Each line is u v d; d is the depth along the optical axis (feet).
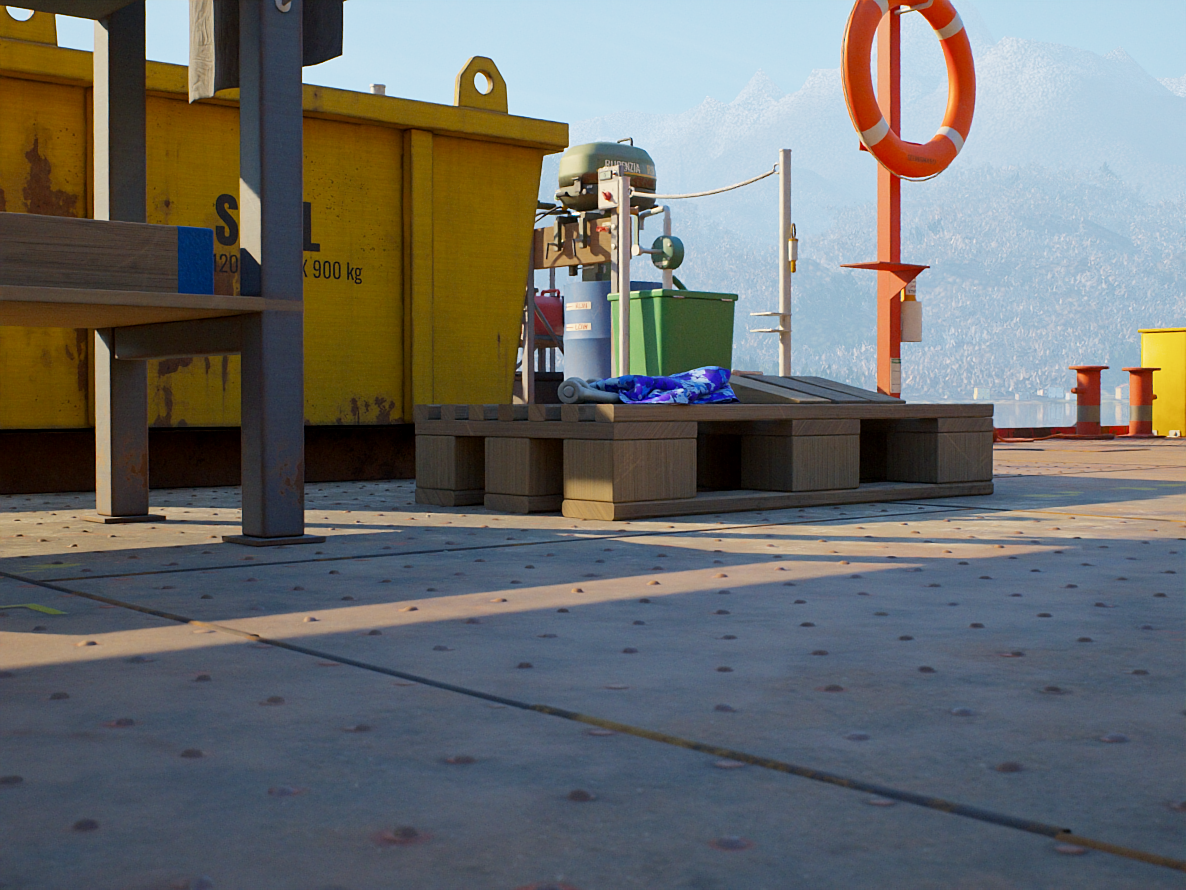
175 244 5.092
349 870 1.539
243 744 2.113
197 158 8.241
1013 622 3.273
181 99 8.153
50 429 7.739
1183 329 20.420
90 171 7.789
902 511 6.624
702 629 3.187
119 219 6.060
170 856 1.585
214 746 2.100
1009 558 4.609
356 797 1.828
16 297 4.532
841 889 1.476
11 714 2.310
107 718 2.284
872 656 2.842
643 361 17.811
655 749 2.082
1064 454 13.838
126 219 6.079
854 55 16.155
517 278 9.686
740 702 2.411
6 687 2.530
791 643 2.999
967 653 2.870
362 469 9.323
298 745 2.107
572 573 4.240
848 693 2.482
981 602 3.605
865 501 7.138
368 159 8.948
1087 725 2.224
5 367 7.584
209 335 5.403
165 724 2.243
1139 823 1.702
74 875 1.519
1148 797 1.814
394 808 1.778
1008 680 2.589
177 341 5.605
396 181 9.079
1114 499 7.397
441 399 9.320
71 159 7.784
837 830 1.681
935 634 3.107
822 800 1.809
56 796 1.827
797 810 1.765
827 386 7.757
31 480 7.991
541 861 1.570
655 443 6.247
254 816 1.742
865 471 7.994
